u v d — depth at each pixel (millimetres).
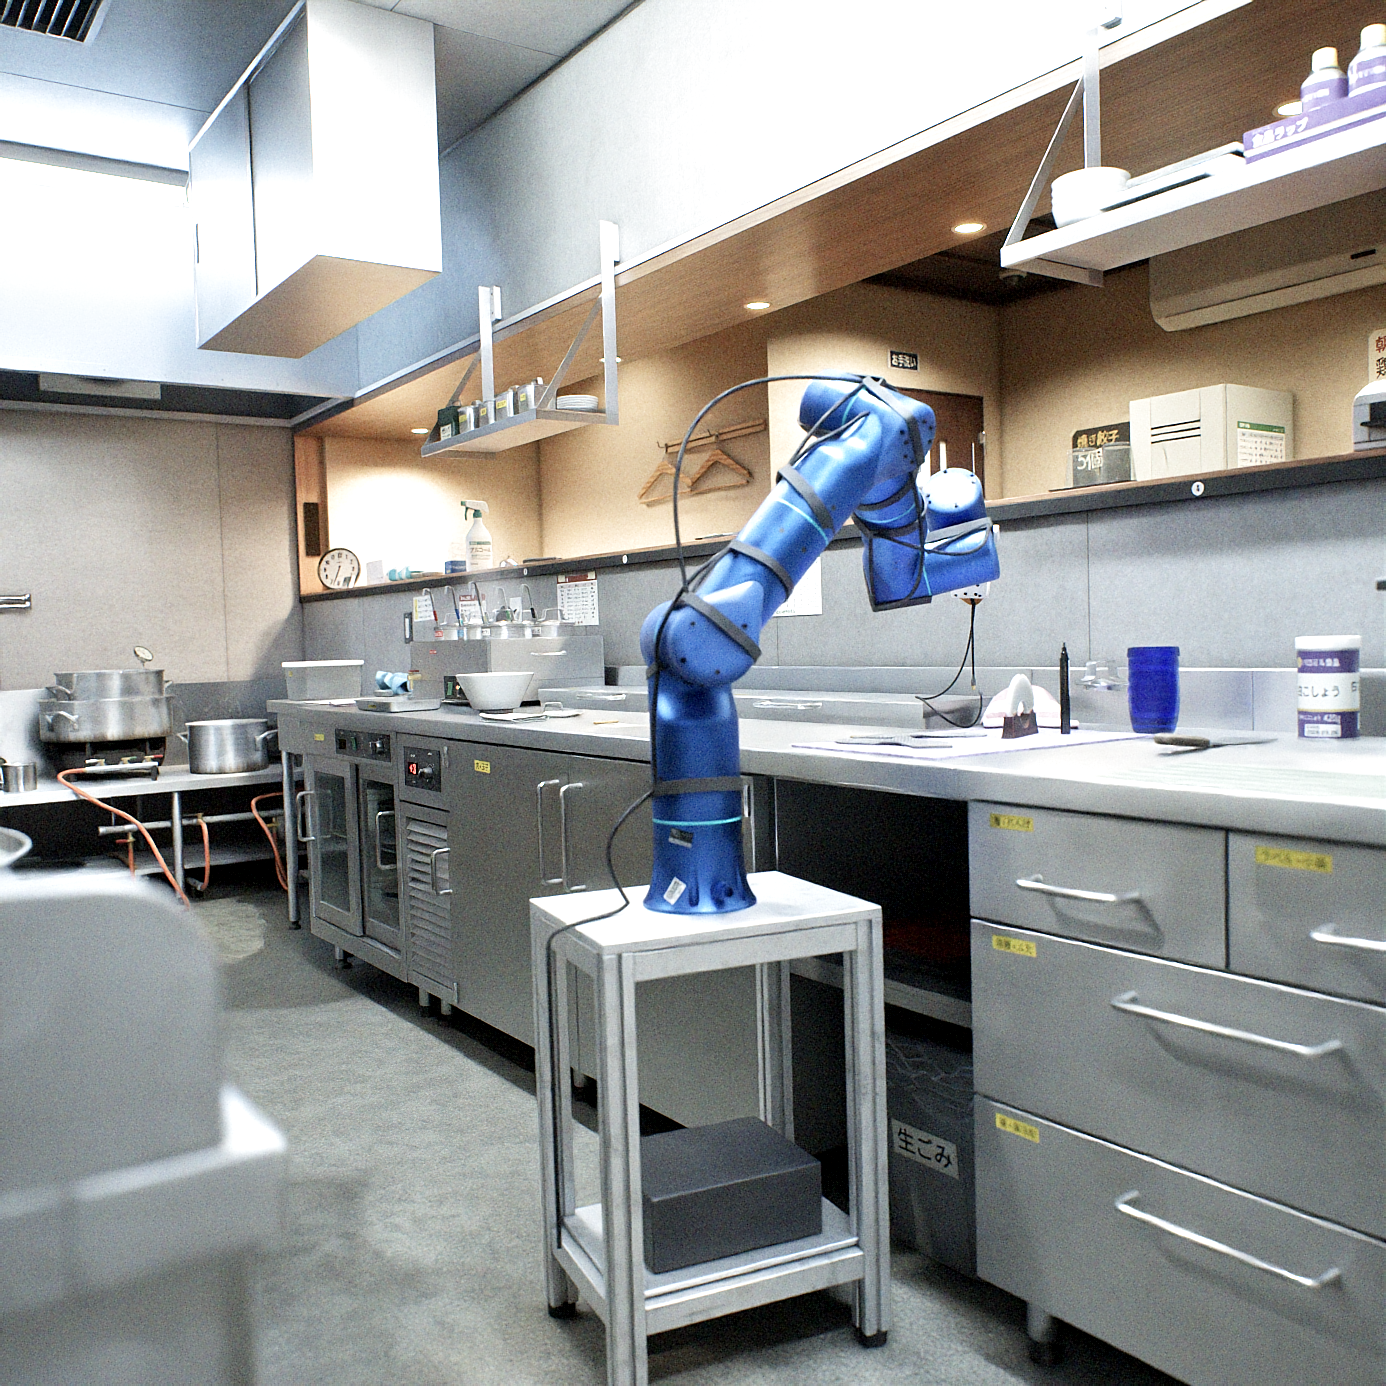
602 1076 1603
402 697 3684
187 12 3409
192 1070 456
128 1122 444
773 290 3647
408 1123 2632
